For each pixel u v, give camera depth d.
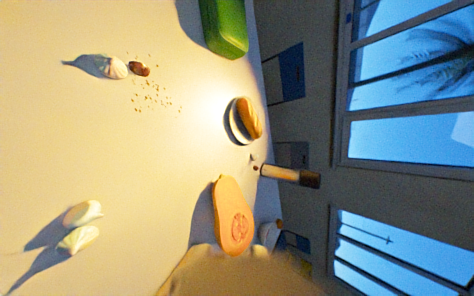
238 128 0.440
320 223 1.744
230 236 0.321
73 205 0.173
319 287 2.338
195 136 0.315
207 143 0.345
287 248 2.556
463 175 0.815
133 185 0.223
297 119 1.397
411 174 0.980
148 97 0.234
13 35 0.136
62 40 0.160
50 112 0.156
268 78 1.438
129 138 0.216
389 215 1.168
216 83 0.359
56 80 0.158
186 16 0.282
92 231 0.179
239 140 0.428
